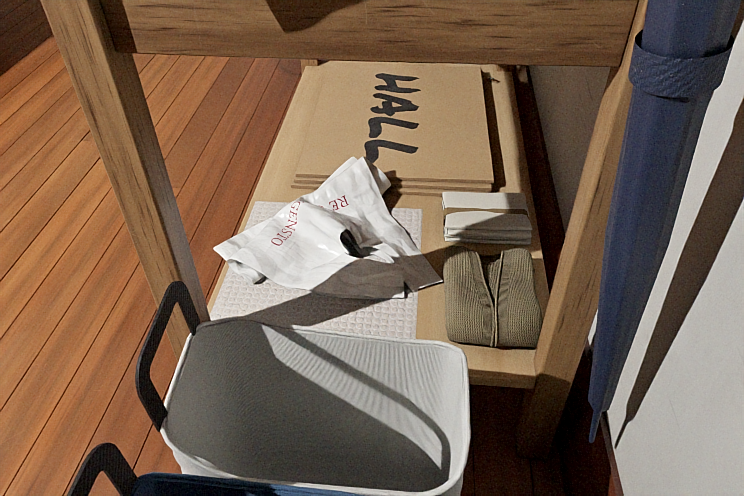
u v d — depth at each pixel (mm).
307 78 1438
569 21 481
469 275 862
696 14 348
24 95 1772
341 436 810
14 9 2284
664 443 574
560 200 1058
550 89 1203
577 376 830
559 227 1025
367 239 985
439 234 1000
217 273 1198
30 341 1075
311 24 502
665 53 367
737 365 452
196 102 1731
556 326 697
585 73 938
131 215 647
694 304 526
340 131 1207
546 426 832
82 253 1249
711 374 490
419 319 860
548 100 1216
